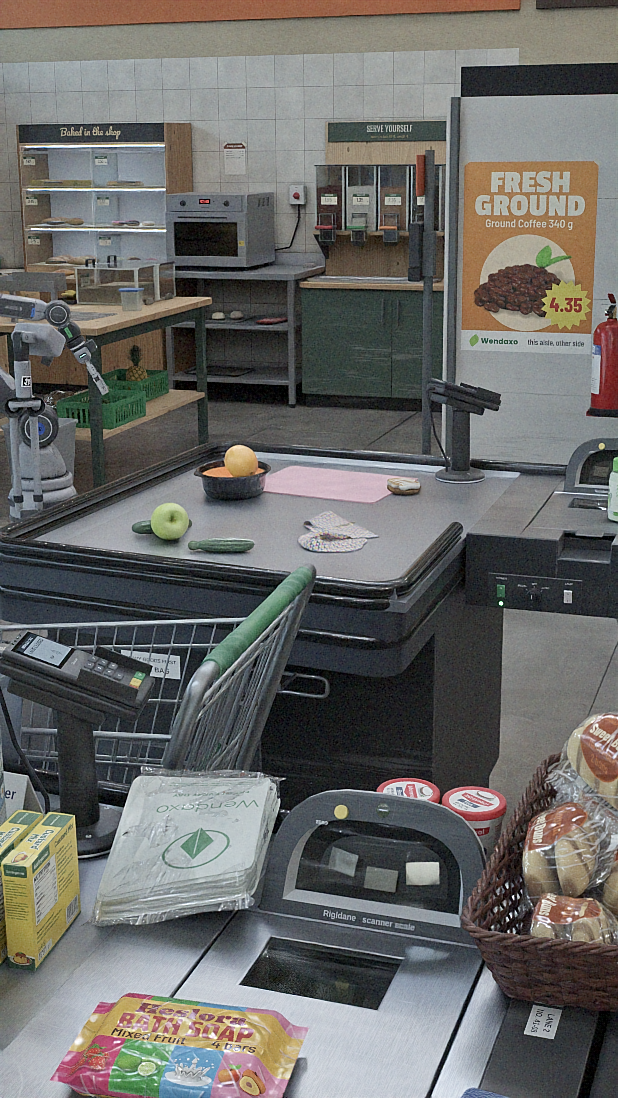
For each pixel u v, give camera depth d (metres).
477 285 6.496
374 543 3.077
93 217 10.164
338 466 3.805
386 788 1.660
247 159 9.716
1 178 10.330
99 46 9.842
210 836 1.638
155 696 2.996
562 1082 1.302
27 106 10.123
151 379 7.868
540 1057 1.337
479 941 1.403
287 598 2.184
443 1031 1.377
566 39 8.875
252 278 9.258
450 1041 1.369
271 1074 1.282
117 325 6.958
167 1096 1.252
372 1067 1.325
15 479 3.278
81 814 1.758
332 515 3.258
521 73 6.199
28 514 3.292
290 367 9.364
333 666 2.767
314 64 9.407
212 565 2.815
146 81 9.800
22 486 3.468
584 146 6.196
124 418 7.241
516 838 1.560
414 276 6.712
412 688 3.091
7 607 3.065
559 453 6.577
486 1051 1.346
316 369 9.375
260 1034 1.308
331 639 2.738
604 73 6.092
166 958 1.505
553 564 3.066
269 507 3.387
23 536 3.152
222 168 9.788
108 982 1.463
